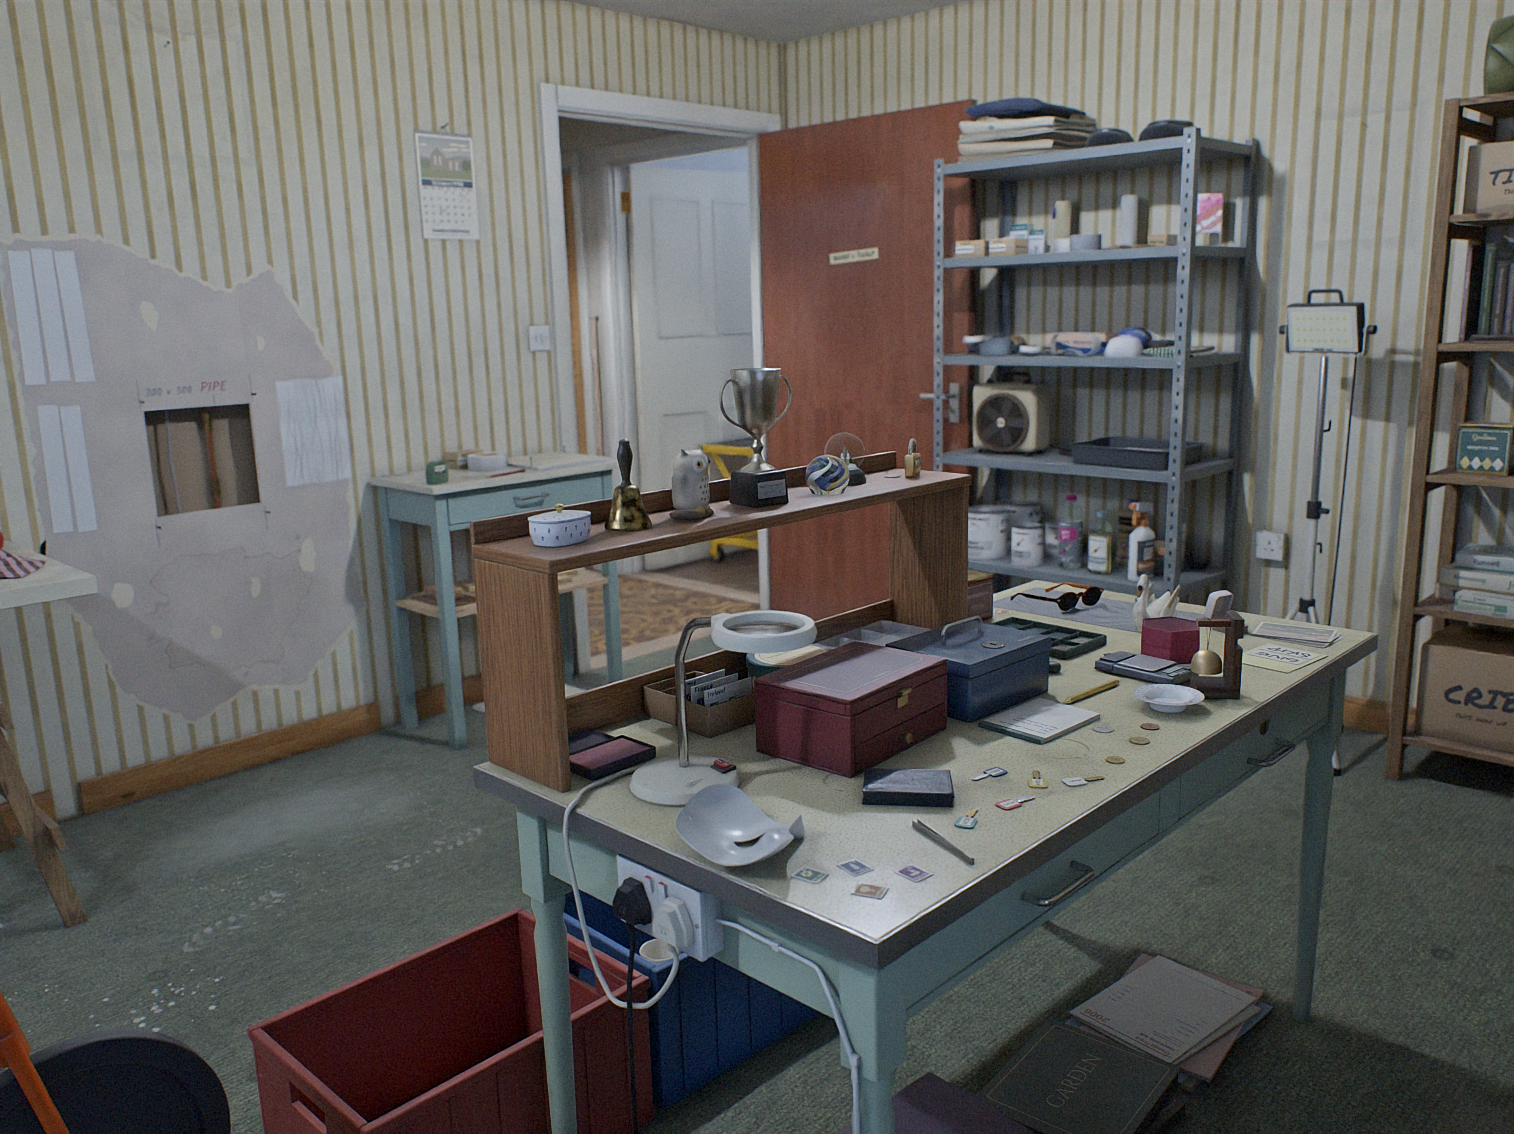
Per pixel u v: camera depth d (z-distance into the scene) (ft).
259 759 12.119
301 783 11.629
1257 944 8.303
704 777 4.897
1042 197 13.838
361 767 12.001
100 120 10.407
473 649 13.836
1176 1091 6.793
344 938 8.707
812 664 5.461
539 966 5.448
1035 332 14.199
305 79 11.625
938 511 6.881
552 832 5.235
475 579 5.122
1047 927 8.601
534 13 13.341
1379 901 8.843
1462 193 10.923
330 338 12.136
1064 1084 6.537
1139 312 13.260
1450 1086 6.774
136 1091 5.277
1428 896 8.897
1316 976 7.897
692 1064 6.834
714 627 4.532
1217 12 12.142
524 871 5.379
